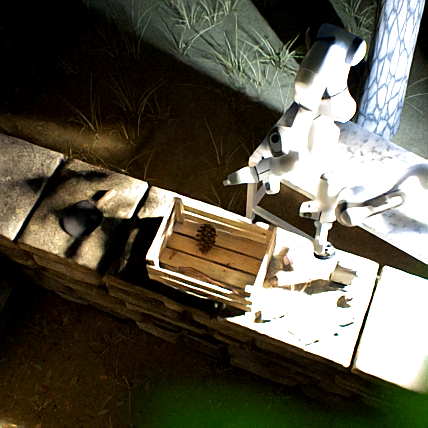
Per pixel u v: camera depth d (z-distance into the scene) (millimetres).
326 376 2650
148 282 2507
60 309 3223
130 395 3008
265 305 2452
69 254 2571
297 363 2682
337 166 2813
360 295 2461
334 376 2677
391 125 3470
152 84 3703
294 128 2354
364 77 3197
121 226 2623
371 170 2799
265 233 2470
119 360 3098
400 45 2846
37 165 2769
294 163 2230
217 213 2483
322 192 2209
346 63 2255
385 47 2878
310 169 2809
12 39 4023
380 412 2879
